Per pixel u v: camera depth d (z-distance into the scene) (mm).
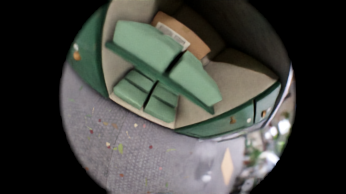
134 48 148
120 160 245
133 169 258
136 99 386
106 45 111
